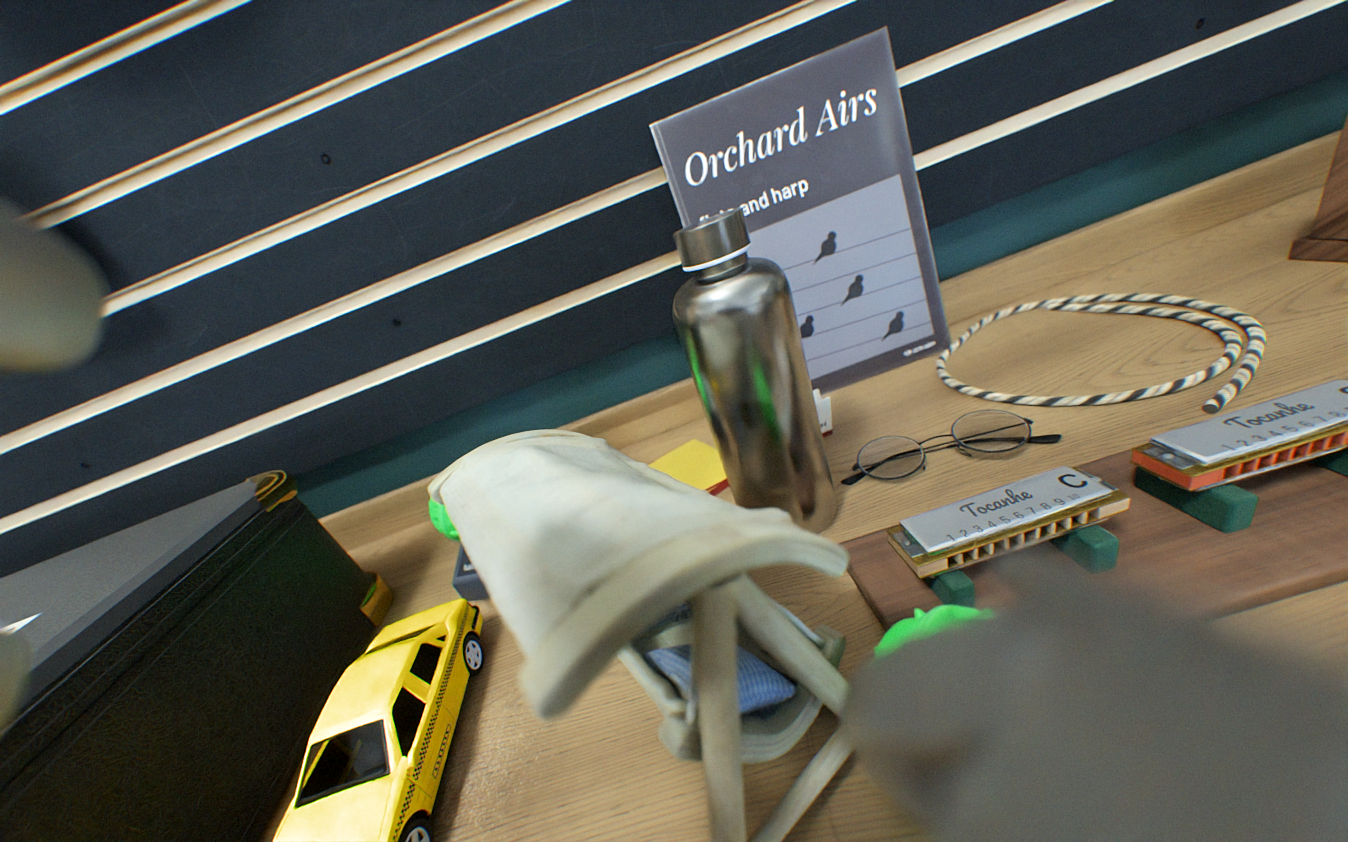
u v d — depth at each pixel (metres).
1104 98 0.451
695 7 0.386
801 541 0.132
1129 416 0.311
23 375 0.451
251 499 0.334
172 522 0.339
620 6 0.380
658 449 0.510
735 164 0.424
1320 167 0.489
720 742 0.132
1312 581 0.188
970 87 0.434
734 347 0.250
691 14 0.387
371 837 0.205
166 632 0.255
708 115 0.413
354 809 0.217
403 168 0.412
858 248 0.447
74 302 0.065
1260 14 0.434
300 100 0.388
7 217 0.056
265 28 0.362
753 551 0.121
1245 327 0.341
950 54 0.432
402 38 0.374
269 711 0.289
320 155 0.401
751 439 0.279
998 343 0.452
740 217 0.241
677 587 0.108
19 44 0.351
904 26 0.407
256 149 0.394
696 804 0.204
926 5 0.402
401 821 0.213
